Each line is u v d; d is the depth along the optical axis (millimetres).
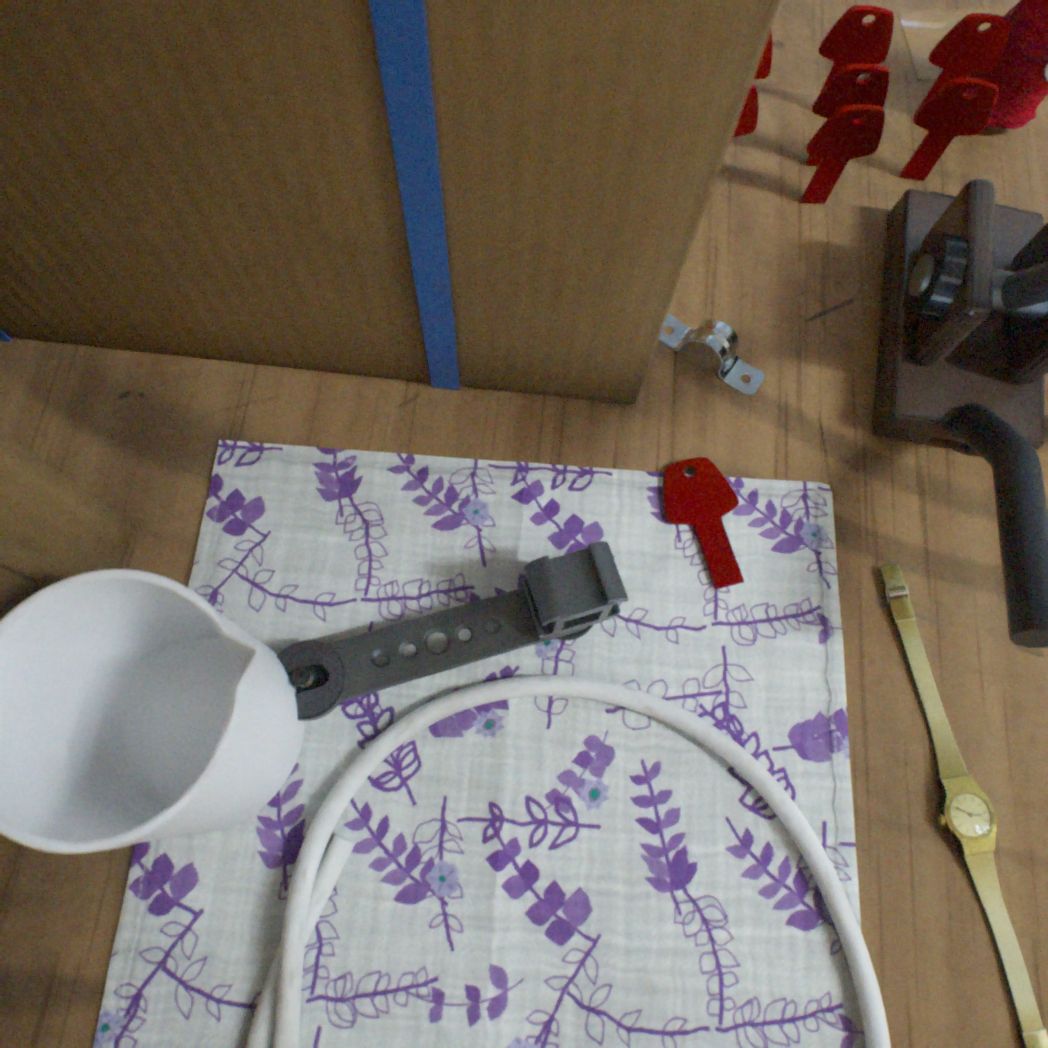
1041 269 282
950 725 303
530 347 305
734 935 276
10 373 337
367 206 237
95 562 290
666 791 290
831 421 343
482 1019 264
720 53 178
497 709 297
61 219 258
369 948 270
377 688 284
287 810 284
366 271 269
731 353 339
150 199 245
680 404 343
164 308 304
